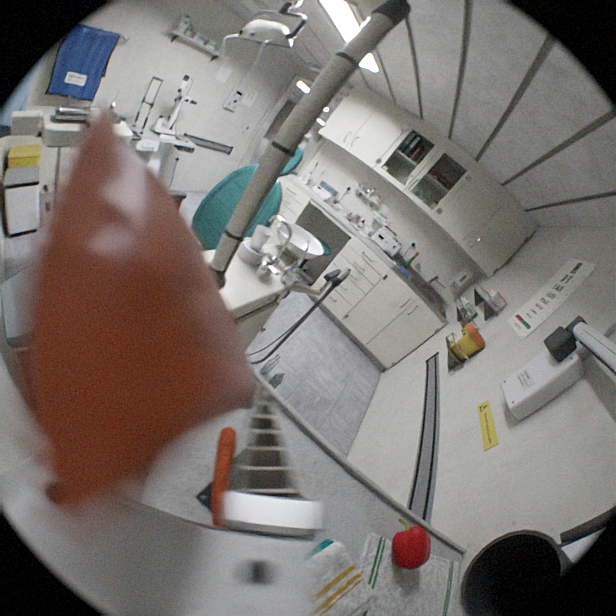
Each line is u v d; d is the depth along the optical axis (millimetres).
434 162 1606
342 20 701
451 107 1017
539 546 54
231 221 540
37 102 521
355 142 1851
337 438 1464
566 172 602
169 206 53
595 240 607
